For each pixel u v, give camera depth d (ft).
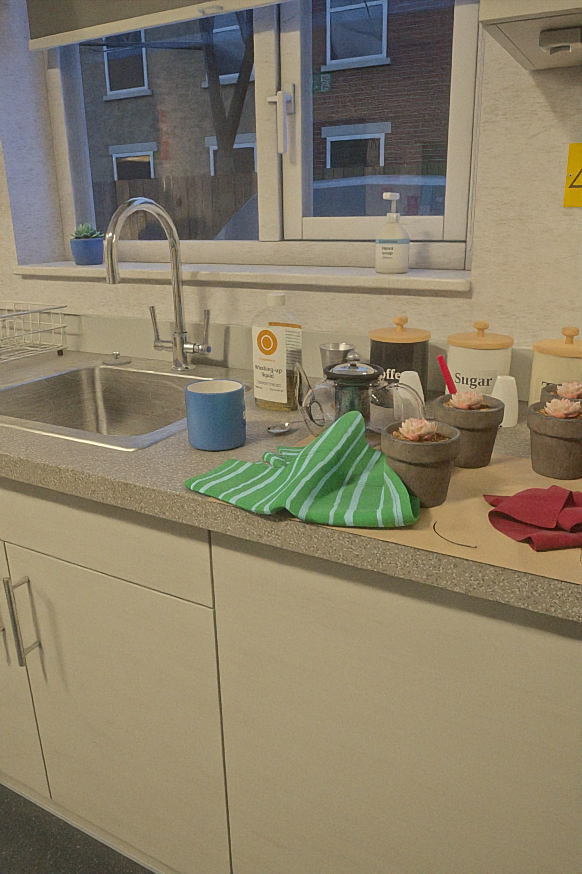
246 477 2.707
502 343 3.438
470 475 2.766
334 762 2.844
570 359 3.224
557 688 2.228
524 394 3.855
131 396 4.850
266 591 2.744
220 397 3.019
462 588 2.147
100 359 5.145
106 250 3.947
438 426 2.571
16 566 3.587
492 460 2.929
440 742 2.535
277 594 2.720
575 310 3.646
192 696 3.178
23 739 4.119
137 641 3.260
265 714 2.966
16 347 5.421
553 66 3.285
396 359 3.670
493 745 2.420
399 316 3.760
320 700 2.776
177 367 4.695
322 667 2.717
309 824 3.041
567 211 3.522
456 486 2.658
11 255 5.690
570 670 2.186
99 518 3.128
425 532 2.279
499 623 2.264
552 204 3.547
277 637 2.790
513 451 3.048
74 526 3.238
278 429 3.369
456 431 2.467
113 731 3.598
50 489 3.246
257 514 2.476
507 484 2.668
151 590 3.100
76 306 5.486
